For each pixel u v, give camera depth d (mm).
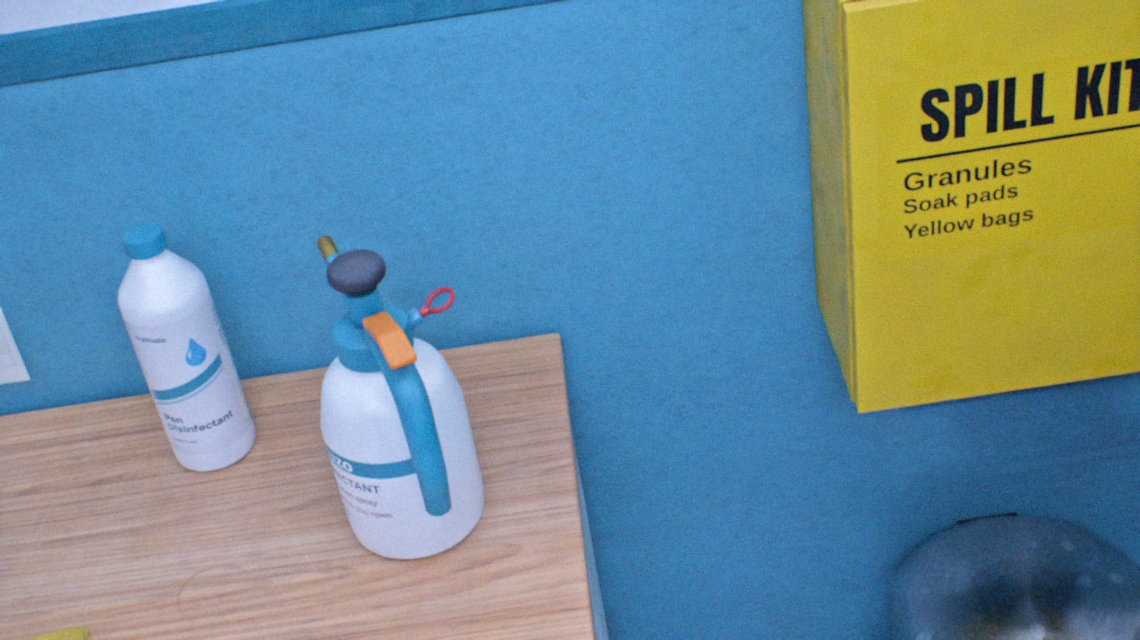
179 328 1415
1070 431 1773
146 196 1508
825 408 1727
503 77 1462
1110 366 1477
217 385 1467
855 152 1320
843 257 1422
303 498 1469
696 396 1703
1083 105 1308
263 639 1333
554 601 1324
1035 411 1752
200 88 1446
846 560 1868
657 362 1672
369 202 1530
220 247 1548
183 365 1437
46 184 1493
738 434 1740
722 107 1498
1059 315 1437
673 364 1675
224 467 1515
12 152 1470
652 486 1776
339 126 1479
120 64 1421
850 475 1788
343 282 1250
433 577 1365
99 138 1468
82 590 1409
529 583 1345
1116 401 1752
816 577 1881
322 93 1458
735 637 1932
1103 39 1274
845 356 1498
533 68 1459
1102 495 1836
